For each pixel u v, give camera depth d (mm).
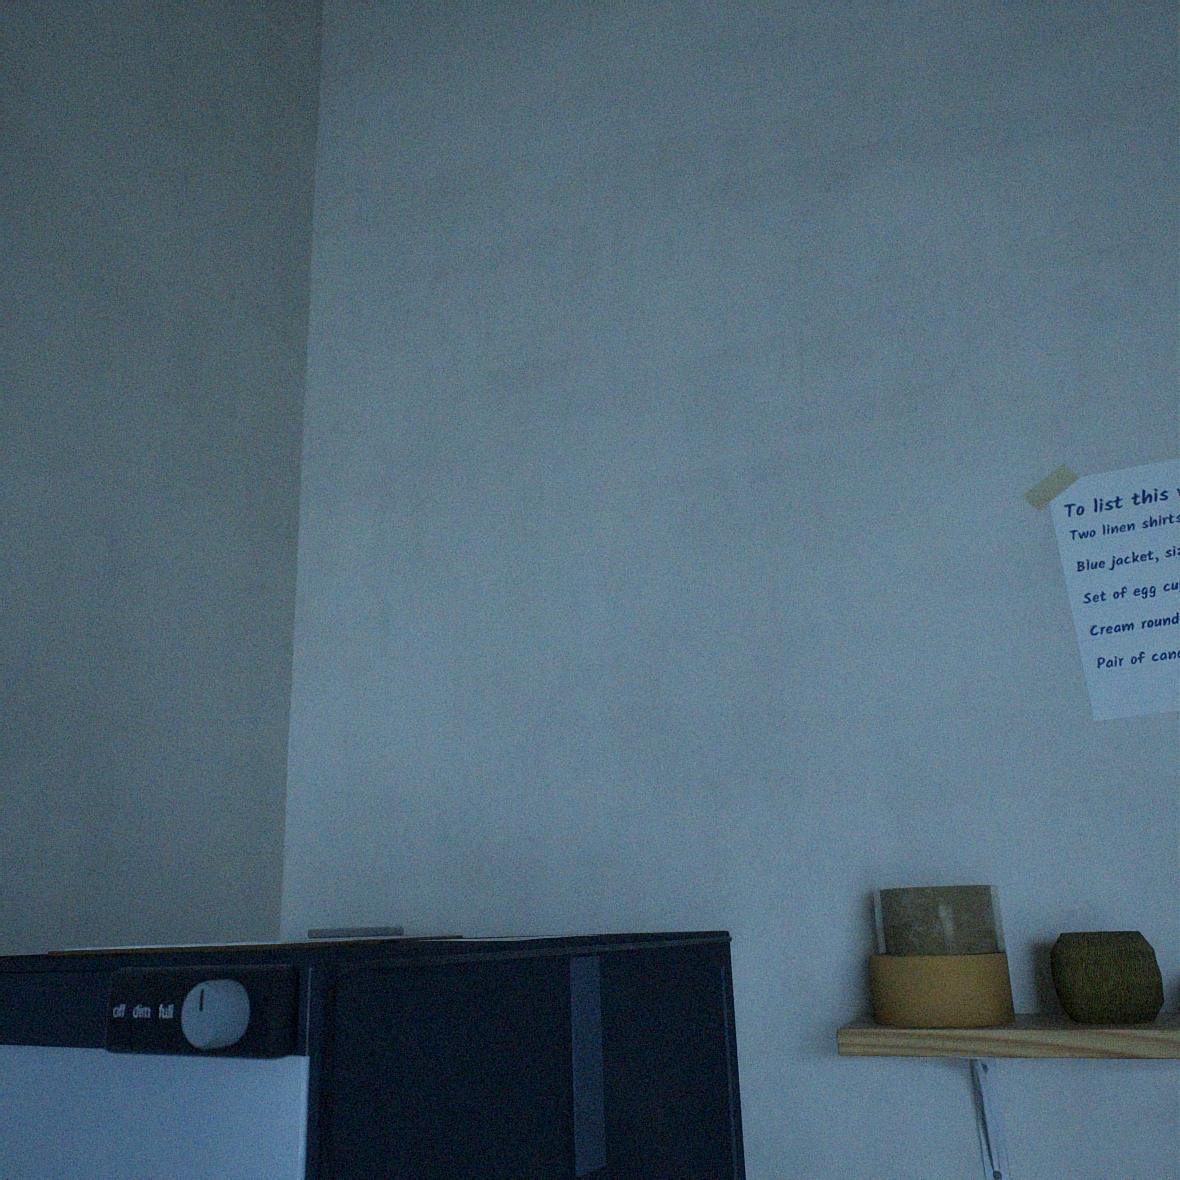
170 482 1065
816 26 1170
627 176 1211
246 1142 901
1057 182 1026
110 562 978
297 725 1184
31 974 545
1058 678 914
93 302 1002
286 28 1375
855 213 1095
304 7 1423
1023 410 982
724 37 1211
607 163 1226
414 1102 486
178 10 1177
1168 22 1026
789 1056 915
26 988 545
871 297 1065
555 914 1022
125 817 954
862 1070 892
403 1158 474
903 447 1014
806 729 980
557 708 1076
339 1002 458
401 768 1123
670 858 995
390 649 1165
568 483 1137
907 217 1073
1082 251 1000
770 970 938
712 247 1147
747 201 1145
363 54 1417
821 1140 889
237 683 1116
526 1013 569
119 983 489
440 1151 495
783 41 1181
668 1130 674
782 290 1103
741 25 1207
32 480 910
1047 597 933
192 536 1084
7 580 873
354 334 1299
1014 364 996
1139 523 921
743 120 1173
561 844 1038
